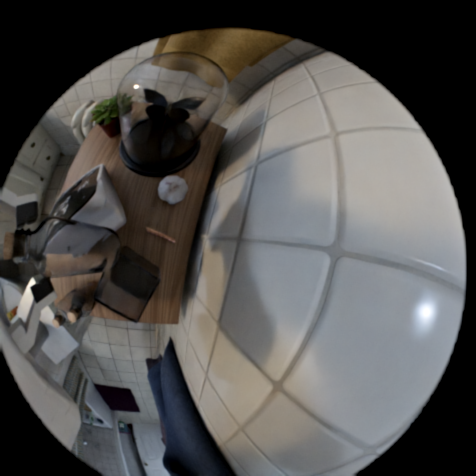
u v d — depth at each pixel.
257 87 0.158
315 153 0.072
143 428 0.974
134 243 0.202
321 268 0.073
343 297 0.058
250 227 0.140
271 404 0.076
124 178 0.161
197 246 0.284
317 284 0.074
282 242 0.103
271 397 0.079
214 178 0.271
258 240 0.127
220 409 0.132
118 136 0.119
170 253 0.240
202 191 0.240
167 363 0.307
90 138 0.082
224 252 0.181
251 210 0.142
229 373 0.133
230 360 0.136
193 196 0.235
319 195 0.075
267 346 0.099
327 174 0.067
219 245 0.196
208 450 0.095
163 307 0.254
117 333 0.849
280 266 0.102
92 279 0.169
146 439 0.765
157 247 0.225
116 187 0.158
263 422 0.073
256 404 0.089
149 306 0.238
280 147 0.107
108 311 0.194
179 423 0.152
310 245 0.081
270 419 0.070
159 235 0.220
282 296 0.096
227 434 0.104
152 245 0.220
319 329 0.067
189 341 0.261
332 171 0.063
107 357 0.801
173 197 0.188
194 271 0.278
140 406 1.042
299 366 0.071
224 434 0.109
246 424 0.088
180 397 0.212
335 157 0.058
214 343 0.171
